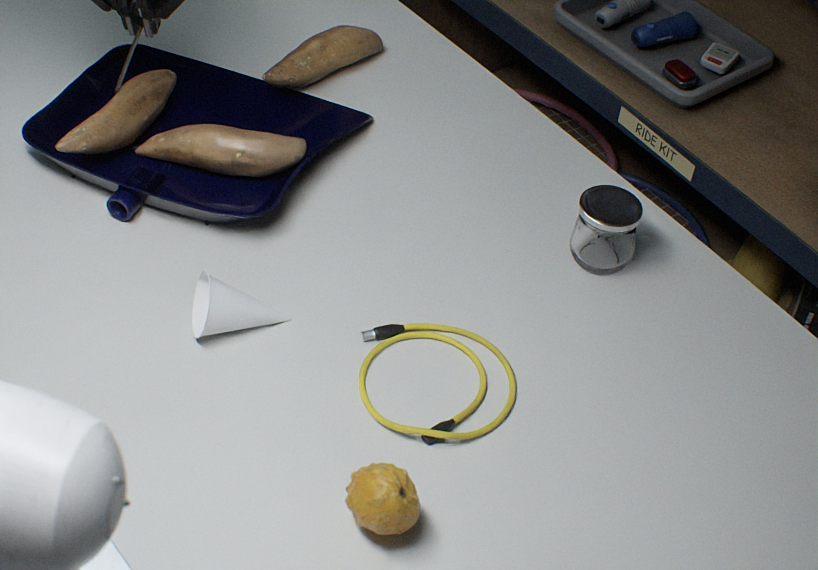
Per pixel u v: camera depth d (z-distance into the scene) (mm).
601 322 1368
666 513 1195
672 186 2165
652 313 1383
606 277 1417
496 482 1208
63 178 1468
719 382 1319
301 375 1285
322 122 1566
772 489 1223
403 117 1593
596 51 1749
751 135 1651
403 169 1522
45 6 1719
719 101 1699
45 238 1395
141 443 1208
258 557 1129
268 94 1600
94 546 724
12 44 1651
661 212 1503
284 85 1568
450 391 1284
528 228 1465
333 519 1165
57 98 1503
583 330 1357
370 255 1414
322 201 1471
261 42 1687
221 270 1380
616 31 1791
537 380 1303
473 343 1333
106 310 1326
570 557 1153
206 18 1719
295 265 1394
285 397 1263
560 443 1247
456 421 1247
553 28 1790
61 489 696
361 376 1281
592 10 1821
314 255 1407
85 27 1688
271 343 1312
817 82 1754
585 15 1813
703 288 1417
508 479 1212
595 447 1247
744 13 1867
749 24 1846
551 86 2341
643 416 1279
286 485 1188
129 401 1243
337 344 1318
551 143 1578
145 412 1235
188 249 1399
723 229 2097
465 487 1202
